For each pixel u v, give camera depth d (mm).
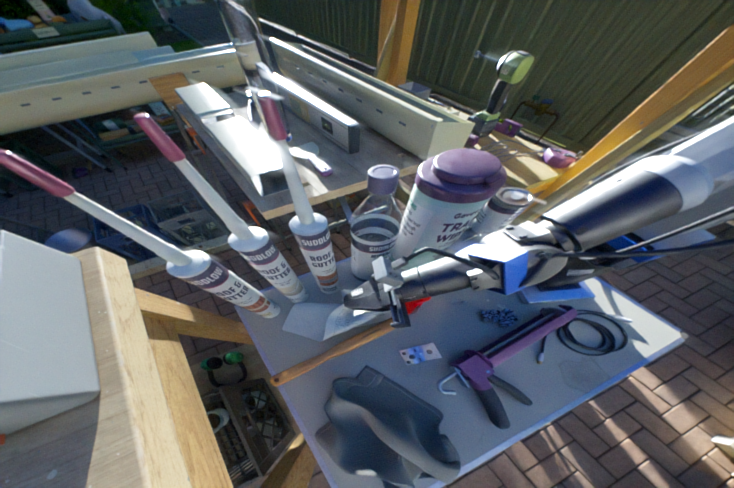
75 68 701
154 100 697
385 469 257
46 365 160
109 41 795
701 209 206
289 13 3334
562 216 146
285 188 424
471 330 377
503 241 178
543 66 1584
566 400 321
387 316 391
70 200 121
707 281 1159
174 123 1805
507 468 819
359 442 299
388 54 894
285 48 566
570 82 1528
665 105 473
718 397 903
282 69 645
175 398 288
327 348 371
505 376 340
